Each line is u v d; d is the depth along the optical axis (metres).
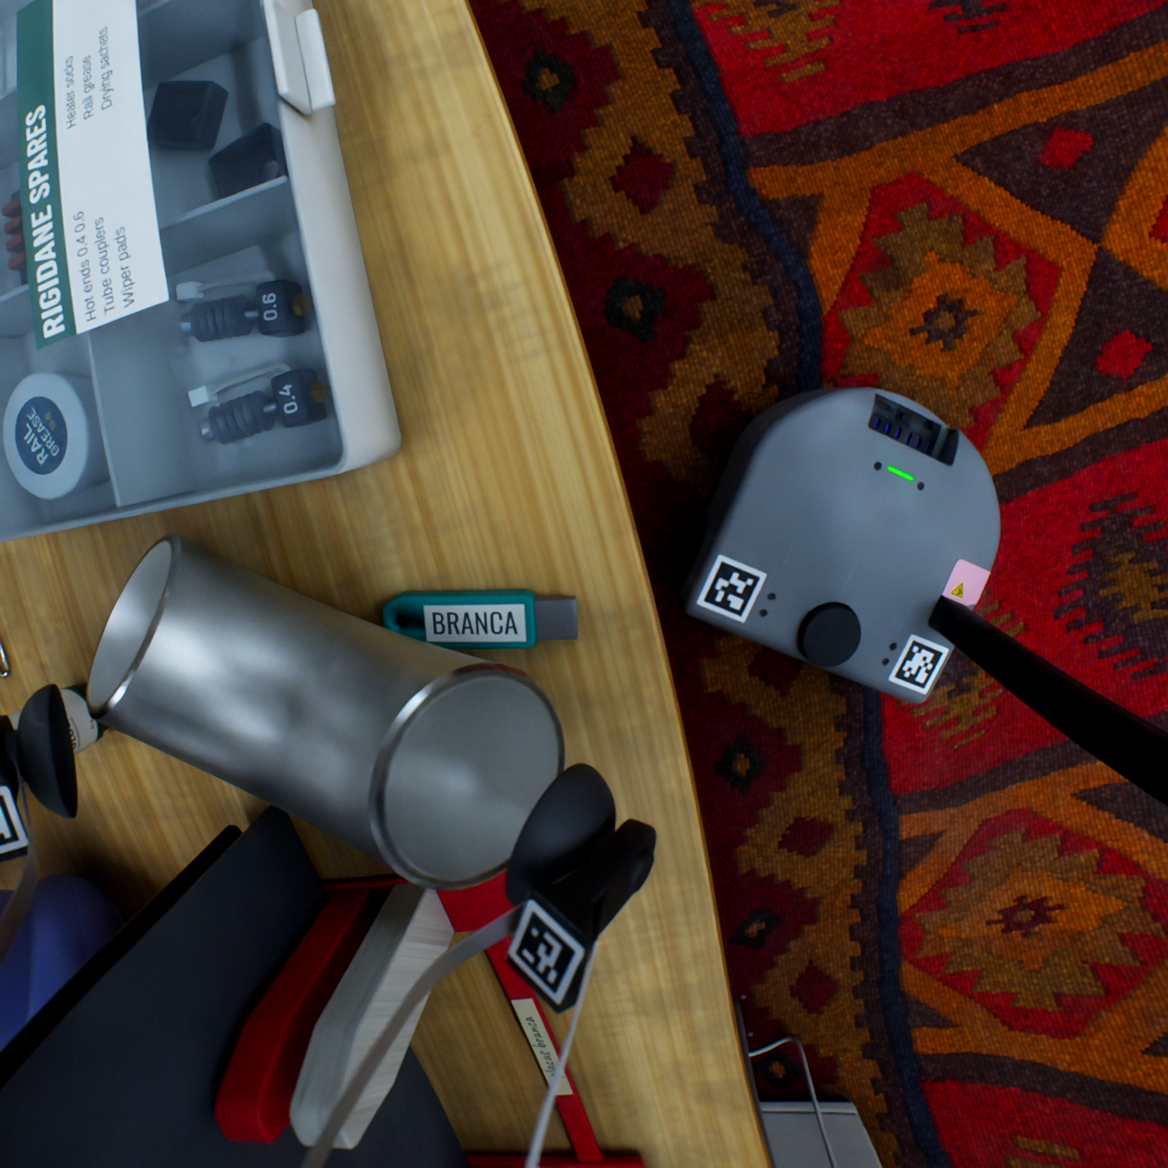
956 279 0.795
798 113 0.834
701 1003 0.205
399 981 0.175
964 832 0.817
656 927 0.208
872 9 0.790
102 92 0.180
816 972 0.884
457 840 0.180
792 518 0.727
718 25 0.850
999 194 0.765
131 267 0.180
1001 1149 0.826
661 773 0.205
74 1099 0.112
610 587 0.206
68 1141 0.109
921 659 0.693
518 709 0.189
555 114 0.916
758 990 0.908
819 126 0.828
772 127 0.846
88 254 0.184
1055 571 0.773
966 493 0.671
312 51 0.181
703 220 0.881
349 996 0.163
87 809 0.266
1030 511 0.782
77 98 0.183
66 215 0.185
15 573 0.265
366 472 0.223
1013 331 0.776
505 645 0.207
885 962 0.854
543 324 0.206
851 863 0.864
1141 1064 0.777
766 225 0.859
